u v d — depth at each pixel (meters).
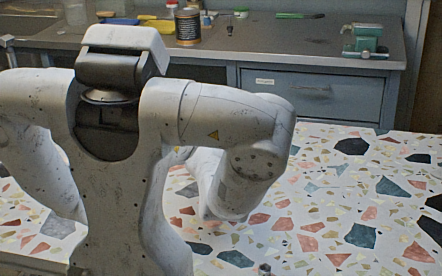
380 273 1.202
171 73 2.821
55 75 0.791
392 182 1.526
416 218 1.375
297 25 2.281
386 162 1.624
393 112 1.985
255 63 2.047
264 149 0.704
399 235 1.317
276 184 1.540
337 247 1.286
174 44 2.114
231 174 0.771
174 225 1.387
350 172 1.582
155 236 0.861
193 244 1.317
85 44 0.786
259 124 0.707
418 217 1.378
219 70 2.733
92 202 0.824
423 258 1.240
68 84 0.774
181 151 1.249
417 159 1.633
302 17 2.365
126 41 0.769
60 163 0.947
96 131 0.779
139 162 0.766
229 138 0.712
